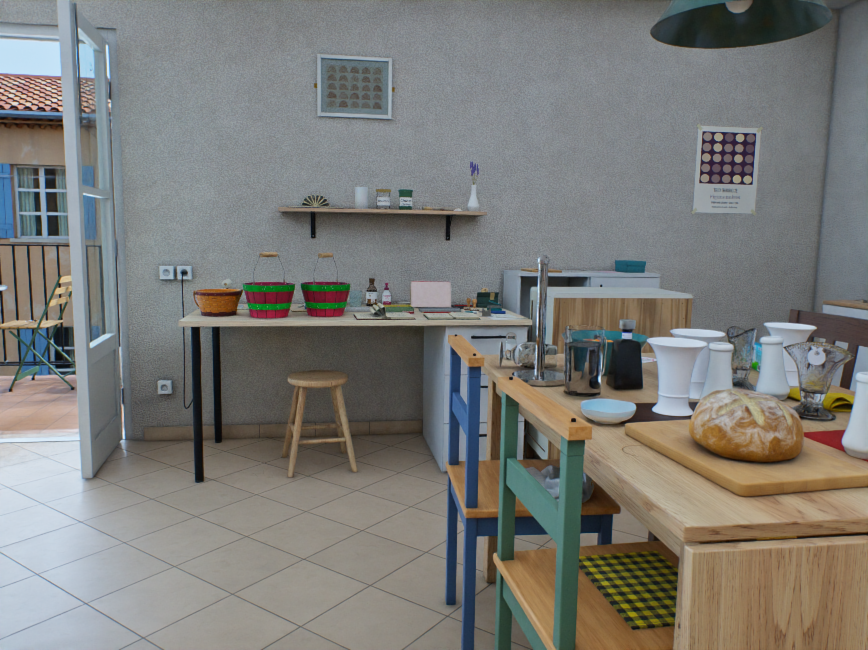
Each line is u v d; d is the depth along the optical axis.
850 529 1.007
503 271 4.061
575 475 1.145
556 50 3.943
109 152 3.634
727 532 0.976
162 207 3.722
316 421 4.002
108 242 3.654
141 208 3.706
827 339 2.172
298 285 3.887
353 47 3.769
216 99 3.695
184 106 3.674
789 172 4.262
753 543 0.973
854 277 4.070
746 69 4.134
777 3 1.664
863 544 0.984
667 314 3.254
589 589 1.396
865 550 0.985
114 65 3.622
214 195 3.756
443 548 2.592
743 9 1.591
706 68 4.094
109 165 3.631
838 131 4.191
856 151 4.052
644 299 3.231
